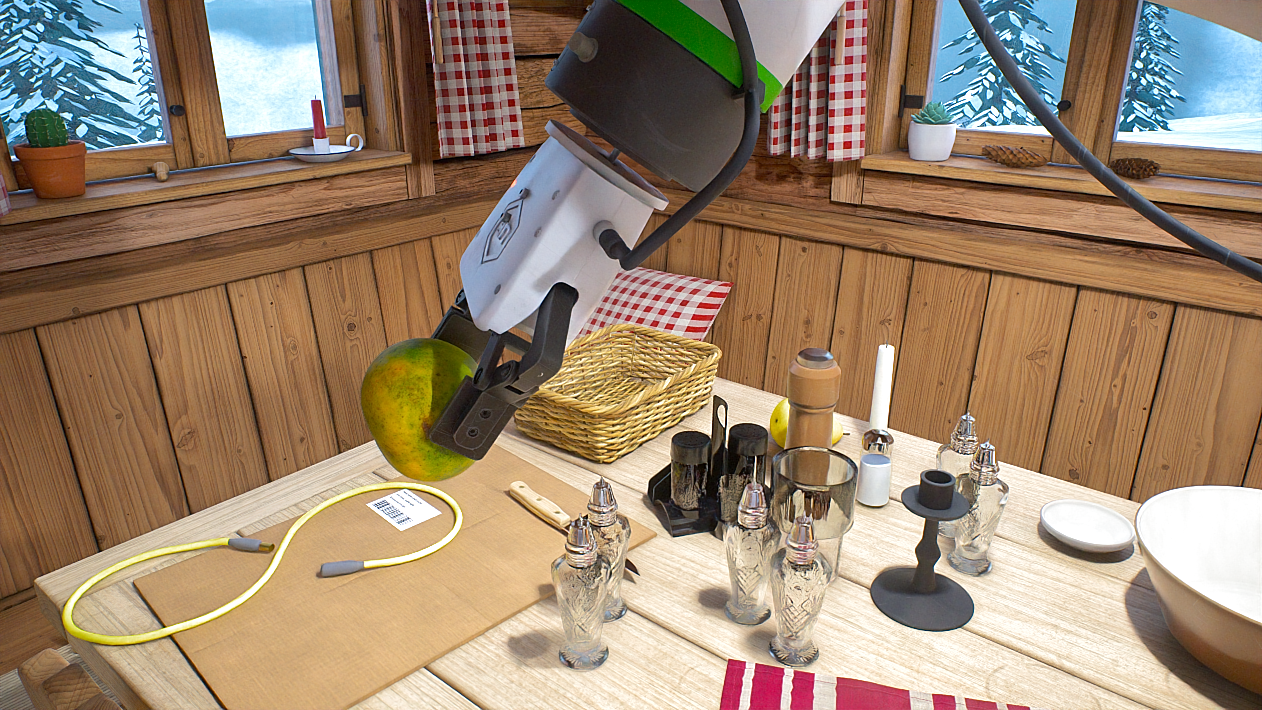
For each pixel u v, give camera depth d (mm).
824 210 1788
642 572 863
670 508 937
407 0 1665
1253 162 1361
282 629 777
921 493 778
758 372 1916
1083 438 1512
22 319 1263
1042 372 1537
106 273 1360
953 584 834
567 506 970
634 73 399
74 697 542
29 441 1305
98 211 1348
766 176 1855
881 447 945
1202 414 1392
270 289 1562
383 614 796
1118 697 704
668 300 1908
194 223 1457
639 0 396
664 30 392
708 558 885
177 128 1482
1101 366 1475
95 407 1368
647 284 1960
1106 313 1456
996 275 1560
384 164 1669
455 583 840
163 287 1405
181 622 787
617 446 1064
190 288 1439
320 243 1601
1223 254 387
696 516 930
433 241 1818
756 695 704
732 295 1926
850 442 1123
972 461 834
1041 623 789
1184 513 822
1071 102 1501
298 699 698
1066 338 1504
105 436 1384
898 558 884
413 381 457
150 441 1437
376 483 1028
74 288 1307
